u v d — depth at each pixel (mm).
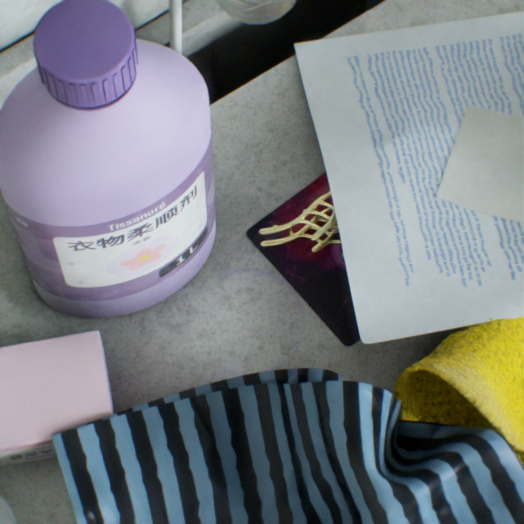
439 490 787
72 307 858
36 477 842
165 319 878
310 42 948
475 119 918
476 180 892
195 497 822
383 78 933
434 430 825
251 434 835
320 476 802
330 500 806
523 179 891
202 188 795
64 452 812
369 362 868
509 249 865
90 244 772
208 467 826
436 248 865
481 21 954
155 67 713
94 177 711
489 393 812
